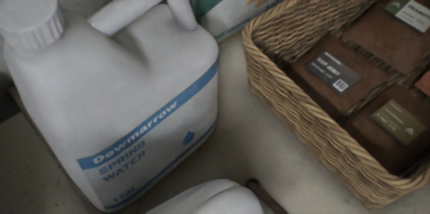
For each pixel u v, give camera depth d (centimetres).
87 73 33.4
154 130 44.0
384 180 43.2
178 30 45.1
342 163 49.8
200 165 55.6
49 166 55.6
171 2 41.2
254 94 61.4
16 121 59.2
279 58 62.6
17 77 34.1
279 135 57.9
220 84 62.4
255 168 55.4
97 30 35.8
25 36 29.8
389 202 48.8
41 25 29.7
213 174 55.0
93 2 62.2
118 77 35.8
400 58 61.3
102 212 52.4
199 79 44.3
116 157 42.1
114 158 41.9
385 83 61.8
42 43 30.8
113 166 42.9
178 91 42.7
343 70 60.4
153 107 41.1
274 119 59.2
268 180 54.5
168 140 47.9
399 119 55.2
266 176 54.8
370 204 50.9
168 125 45.6
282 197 53.3
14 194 53.6
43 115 35.6
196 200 35.1
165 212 34.0
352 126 55.8
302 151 56.6
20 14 30.1
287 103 53.0
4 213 52.4
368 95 60.6
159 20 45.7
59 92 32.7
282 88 51.4
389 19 64.0
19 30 29.4
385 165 52.9
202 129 53.0
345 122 58.4
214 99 50.9
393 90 59.2
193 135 52.0
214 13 60.2
